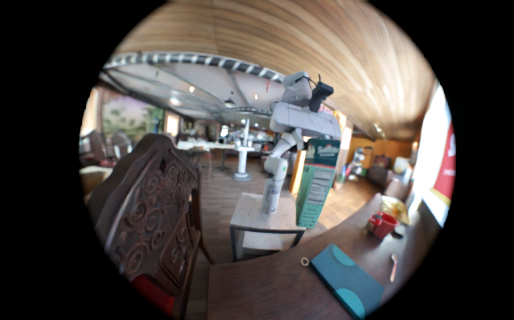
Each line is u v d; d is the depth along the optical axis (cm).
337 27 38.4
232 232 38.8
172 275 9.3
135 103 161.9
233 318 5.9
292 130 20.5
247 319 6.1
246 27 54.3
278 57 96.0
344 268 14.7
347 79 100.2
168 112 354.7
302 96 21.1
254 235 59.6
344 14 25.6
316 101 18.5
